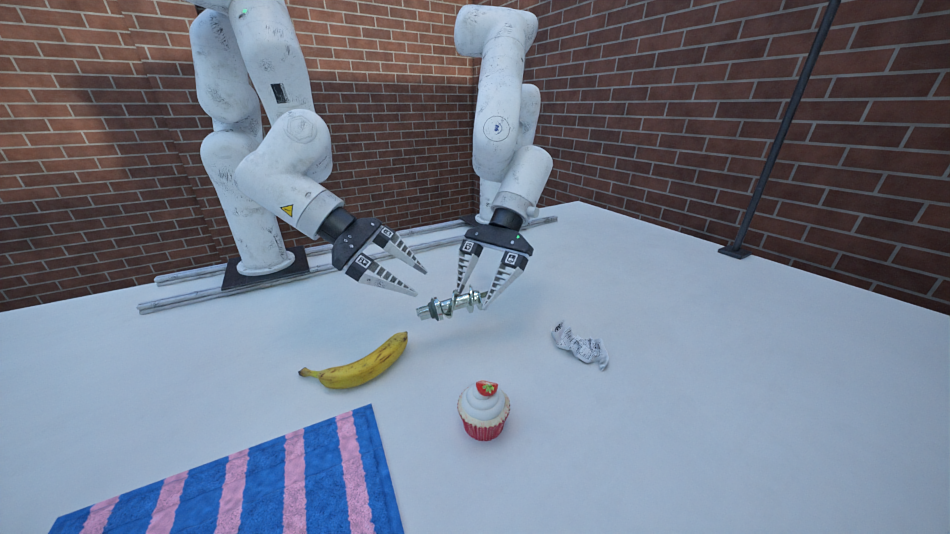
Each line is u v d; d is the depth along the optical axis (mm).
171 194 2248
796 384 491
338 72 2473
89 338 594
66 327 624
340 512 336
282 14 487
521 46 606
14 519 335
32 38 1722
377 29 2496
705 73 1466
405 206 3175
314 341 584
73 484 366
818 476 371
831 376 505
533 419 438
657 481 366
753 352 554
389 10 2489
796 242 1333
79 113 1901
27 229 1971
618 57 1792
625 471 376
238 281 730
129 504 343
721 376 506
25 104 1792
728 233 1534
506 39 592
